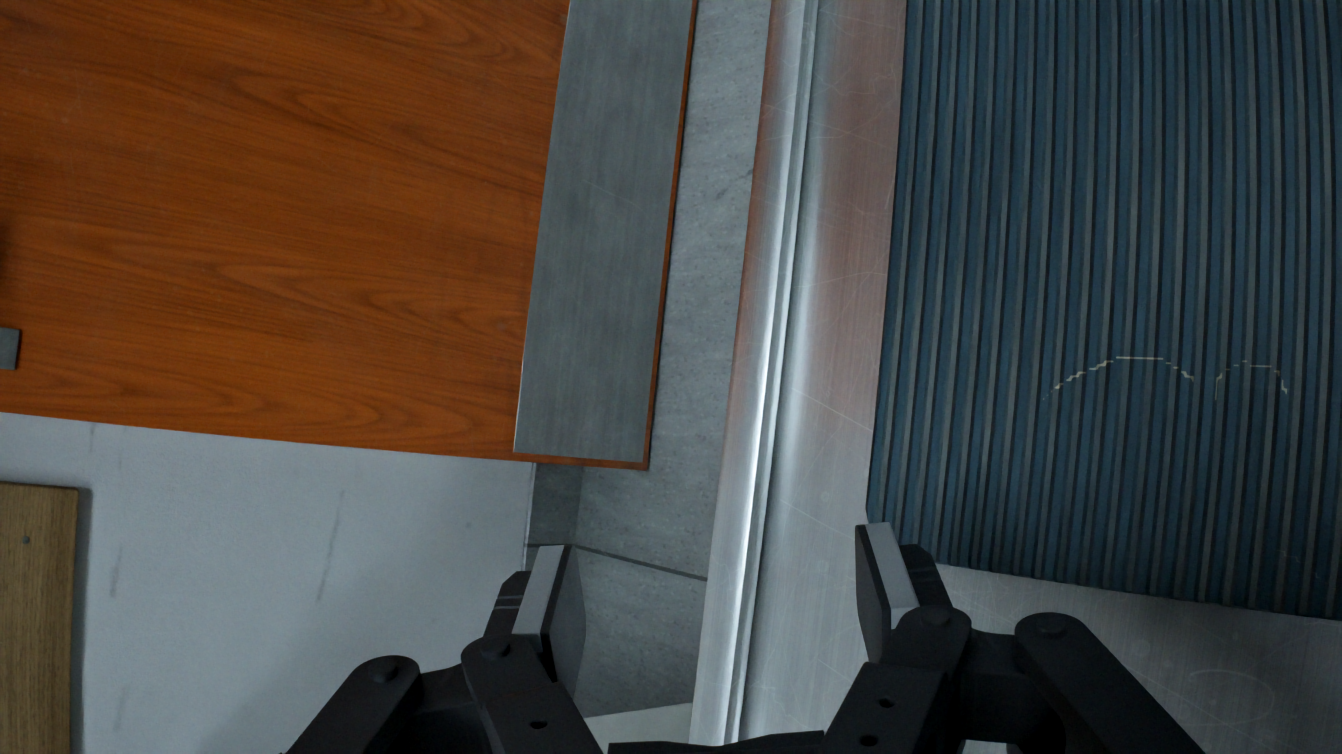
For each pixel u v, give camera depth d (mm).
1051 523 242
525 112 1392
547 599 186
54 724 1066
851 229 302
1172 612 223
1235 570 209
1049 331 248
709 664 309
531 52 1395
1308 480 200
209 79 1067
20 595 1042
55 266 952
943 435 266
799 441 306
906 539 269
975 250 266
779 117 317
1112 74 243
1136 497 227
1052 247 250
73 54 950
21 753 1032
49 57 930
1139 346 231
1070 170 249
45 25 923
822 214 310
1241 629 211
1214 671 213
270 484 1304
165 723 1192
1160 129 233
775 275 312
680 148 1608
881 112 299
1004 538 250
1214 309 219
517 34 1376
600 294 1498
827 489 297
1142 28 238
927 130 280
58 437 1095
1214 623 215
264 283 1130
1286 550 201
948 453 264
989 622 256
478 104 1336
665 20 1576
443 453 1313
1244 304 215
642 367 1560
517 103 1382
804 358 308
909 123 284
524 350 1403
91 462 1127
